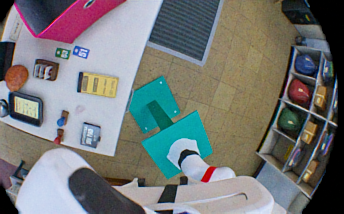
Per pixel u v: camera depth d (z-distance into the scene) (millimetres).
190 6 1400
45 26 308
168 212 85
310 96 1636
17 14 362
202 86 1701
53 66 460
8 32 371
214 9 1465
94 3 313
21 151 1358
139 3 503
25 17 214
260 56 1798
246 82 1849
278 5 1643
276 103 2158
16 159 1356
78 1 233
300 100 1811
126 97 600
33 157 1427
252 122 2095
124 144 1675
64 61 497
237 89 1839
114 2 412
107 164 1699
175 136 852
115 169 1745
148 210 52
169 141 852
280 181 1962
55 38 313
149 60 1481
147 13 523
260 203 87
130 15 511
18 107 476
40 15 309
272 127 2155
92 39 503
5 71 409
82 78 524
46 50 462
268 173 2286
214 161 2110
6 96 447
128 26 522
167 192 124
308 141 1428
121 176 1796
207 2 1423
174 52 1513
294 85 1867
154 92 1574
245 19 1587
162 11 1359
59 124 492
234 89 1827
